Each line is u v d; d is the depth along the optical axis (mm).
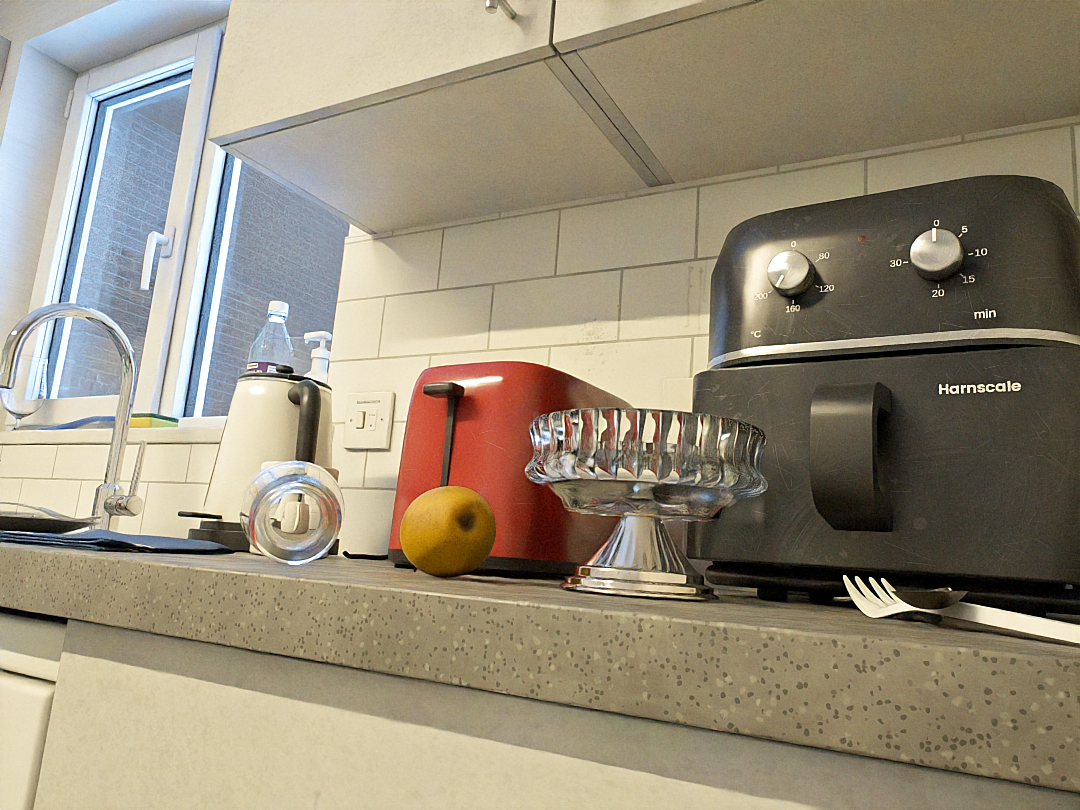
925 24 710
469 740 356
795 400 568
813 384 563
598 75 820
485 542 522
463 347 1148
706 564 916
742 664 286
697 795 305
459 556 513
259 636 400
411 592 361
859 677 267
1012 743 244
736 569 618
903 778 274
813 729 271
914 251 529
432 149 997
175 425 1537
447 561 513
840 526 523
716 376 605
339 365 1258
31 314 1197
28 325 1187
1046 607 507
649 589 453
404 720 375
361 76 900
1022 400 492
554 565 691
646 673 302
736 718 283
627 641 308
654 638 303
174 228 1747
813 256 582
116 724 469
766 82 811
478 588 423
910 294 540
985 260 521
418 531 512
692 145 942
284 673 416
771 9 706
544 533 684
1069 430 479
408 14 884
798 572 594
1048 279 513
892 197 570
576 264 1084
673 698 295
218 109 1019
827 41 742
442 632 349
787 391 572
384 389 1203
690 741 311
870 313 552
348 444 1202
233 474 950
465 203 1144
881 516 486
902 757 257
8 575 514
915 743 256
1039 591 510
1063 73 762
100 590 467
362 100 900
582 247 1085
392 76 876
